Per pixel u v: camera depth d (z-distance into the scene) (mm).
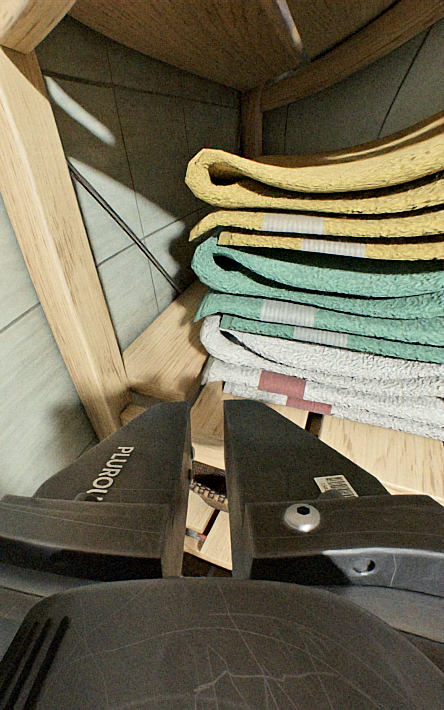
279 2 257
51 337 237
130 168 261
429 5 350
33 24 109
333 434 189
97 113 208
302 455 73
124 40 202
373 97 407
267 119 473
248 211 164
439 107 393
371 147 222
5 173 149
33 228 169
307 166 178
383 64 392
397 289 136
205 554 401
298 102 441
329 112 431
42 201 156
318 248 143
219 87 373
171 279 359
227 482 99
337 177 123
